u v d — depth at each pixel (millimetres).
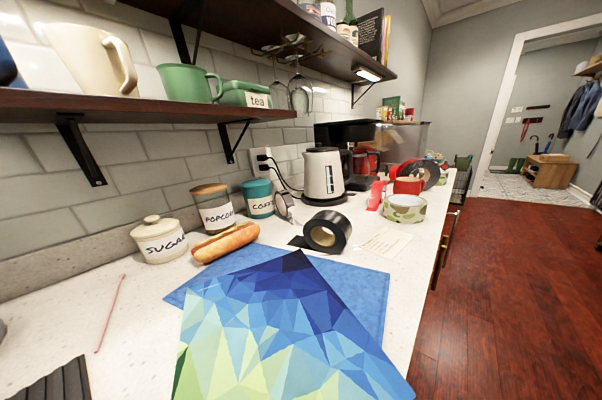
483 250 1630
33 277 346
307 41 530
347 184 817
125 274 372
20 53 302
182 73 351
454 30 2323
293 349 224
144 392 197
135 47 401
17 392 198
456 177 2866
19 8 296
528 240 1726
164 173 482
